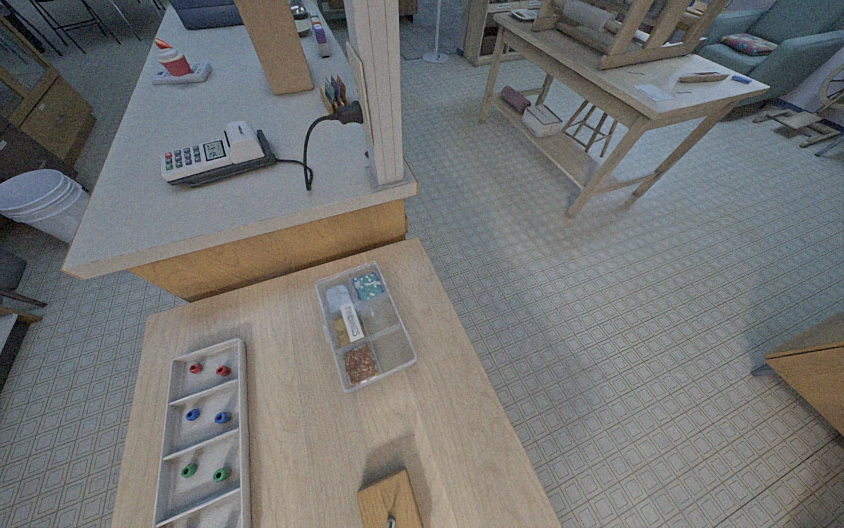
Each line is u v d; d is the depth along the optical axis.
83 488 0.944
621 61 1.278
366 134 0.448
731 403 1.136
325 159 0.576
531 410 1.107
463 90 2.646
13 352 1.178
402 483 0.376
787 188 1.920
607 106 1.293
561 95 2.628
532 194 1.832
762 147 2.200
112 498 0.931
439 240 1.593
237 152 0.517
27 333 1.241
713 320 1.345
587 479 0.986
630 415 1.104
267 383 0.474
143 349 0.503
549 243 1.597
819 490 0.982
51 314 1.294
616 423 1.087
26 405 1.081
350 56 0.375
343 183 0.535
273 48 0.647
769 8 2.245
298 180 0.537
